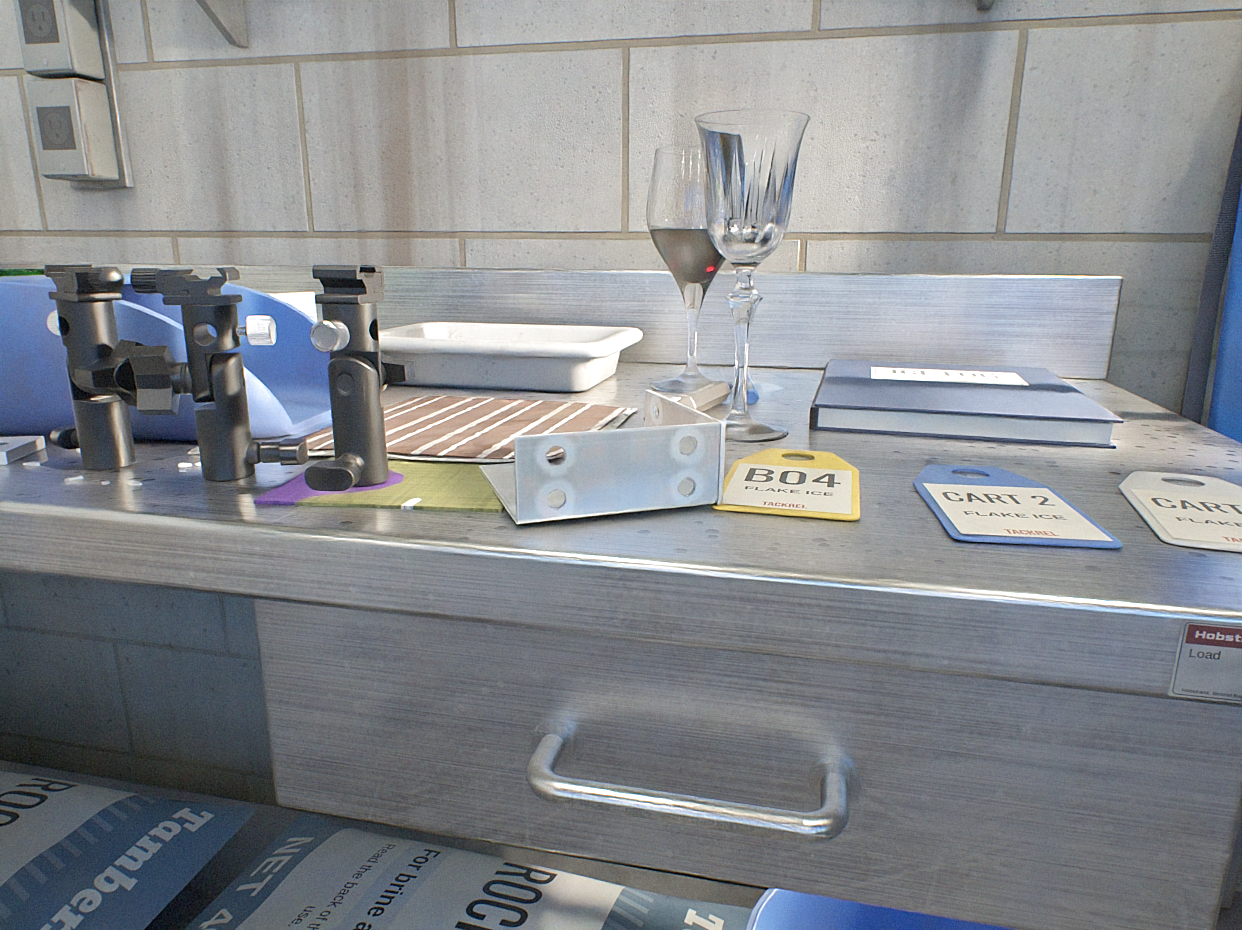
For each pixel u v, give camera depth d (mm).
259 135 1021
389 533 359
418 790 420
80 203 1100
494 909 844
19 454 476
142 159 1064
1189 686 295
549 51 920
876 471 465
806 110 878
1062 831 349
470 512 388
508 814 411
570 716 389
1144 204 831
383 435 424
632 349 900
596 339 822
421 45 950
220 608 1217
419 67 957
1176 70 797
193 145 1043
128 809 1020
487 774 408
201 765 1303
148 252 1096
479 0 923
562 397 691
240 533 370
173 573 384
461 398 646
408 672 403
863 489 430
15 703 1360
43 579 1280
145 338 495
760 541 352
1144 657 296
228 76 1010
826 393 606
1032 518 377
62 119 1006
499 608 350
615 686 379
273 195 1036
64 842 952
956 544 350
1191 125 805
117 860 942
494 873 910
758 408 649
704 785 382
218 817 1046
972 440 544
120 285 427
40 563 401
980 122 845
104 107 1032
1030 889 359
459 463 468
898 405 561
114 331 449
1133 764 335
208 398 428
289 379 644
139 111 1048
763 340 867
